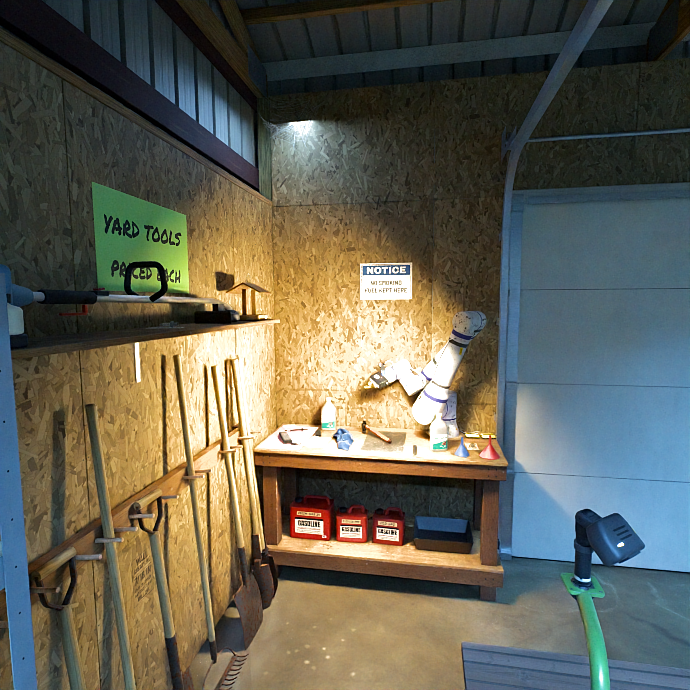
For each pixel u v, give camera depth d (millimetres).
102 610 1583
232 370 2508
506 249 2849
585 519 821
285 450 2747
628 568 2977
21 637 706
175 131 2181
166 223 1936
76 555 1344
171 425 1997
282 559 2828
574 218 2823
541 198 2818
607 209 2785
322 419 3175
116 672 1659
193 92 2416
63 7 1555
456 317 2609
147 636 1843
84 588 1498
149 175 1816
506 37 2987
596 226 2806
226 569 2571
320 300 3243
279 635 2392
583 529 831
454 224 3027
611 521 791
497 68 3014
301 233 3220
